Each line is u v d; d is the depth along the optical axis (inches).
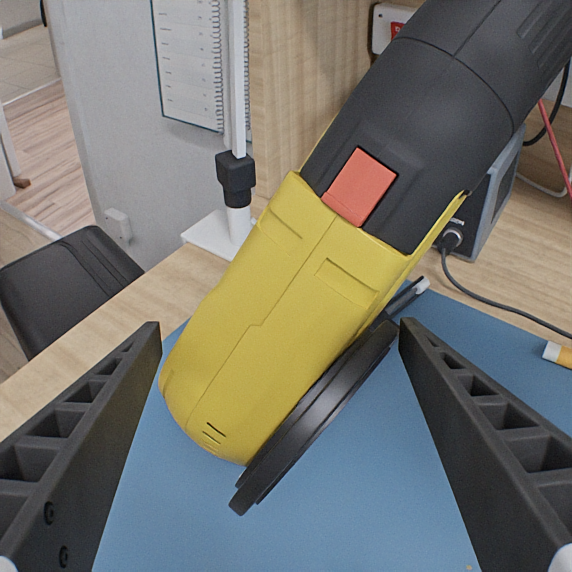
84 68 43.51
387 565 11.95
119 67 40.67
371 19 25.08
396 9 23.50
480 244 19.85
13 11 164.12
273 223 5.18
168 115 38.27
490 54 4.39
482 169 4.93
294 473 13.99
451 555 12.04
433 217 4.94
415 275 20.07
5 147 84.03
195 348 5.67
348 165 4.74
